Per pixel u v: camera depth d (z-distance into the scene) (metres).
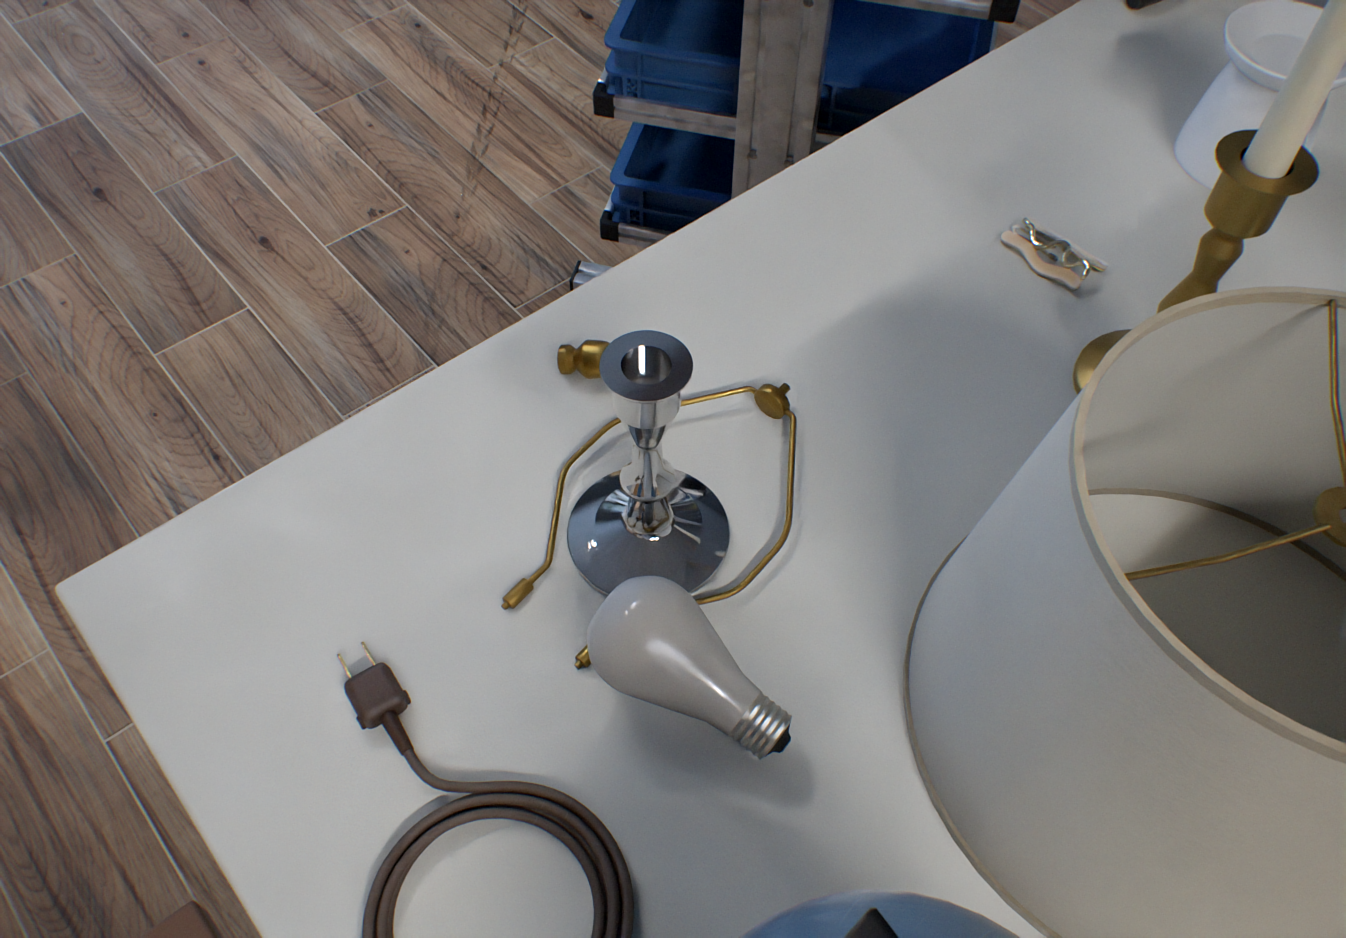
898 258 0.756
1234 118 0.762
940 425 0.676
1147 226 0.776
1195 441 0.592
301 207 1.866
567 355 0.685
